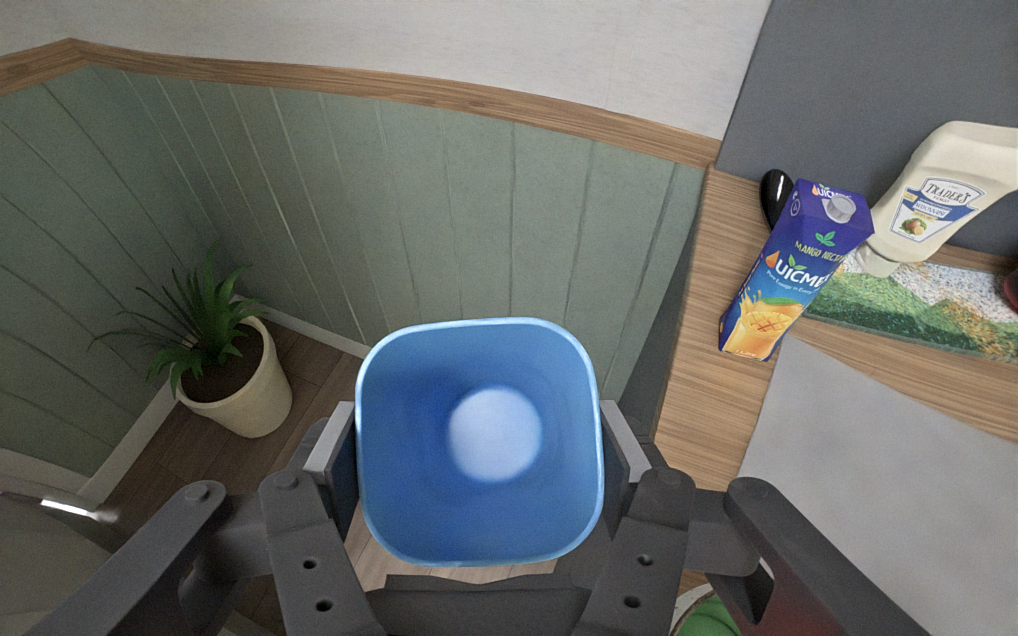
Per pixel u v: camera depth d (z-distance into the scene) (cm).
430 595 7.0
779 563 7.3
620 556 7.0
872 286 41.0
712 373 36.3
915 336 37.4
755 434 32.9
